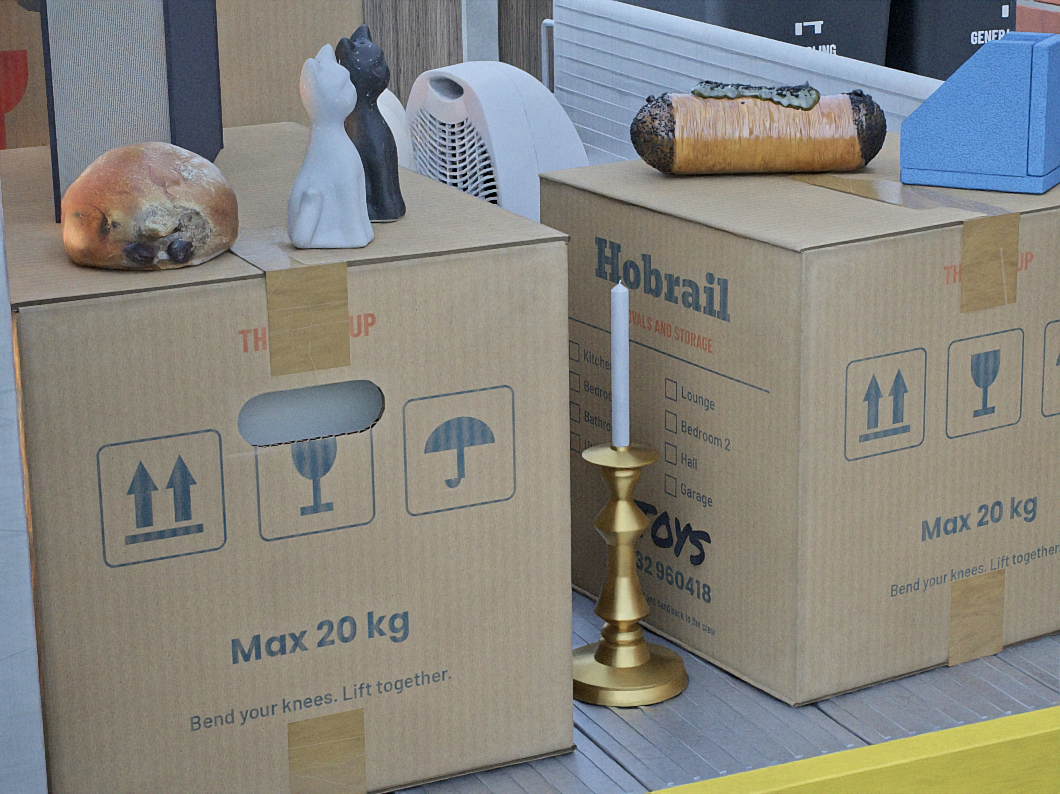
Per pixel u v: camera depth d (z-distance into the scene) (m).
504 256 1.427
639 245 1.664
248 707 1.426
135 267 1.368
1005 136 1.647
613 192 1.685
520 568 1.483
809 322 1.527
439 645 1.471
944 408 1.605
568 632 1.511
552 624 1.504
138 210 1.356
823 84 2.706
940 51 6.277
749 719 1.581
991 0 6.289
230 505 1.388
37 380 1.321
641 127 1.711
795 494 1.559
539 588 1.493
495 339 1.437
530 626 1.497
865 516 1.589
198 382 1.361
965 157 1.663
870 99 1.727
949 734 1.554
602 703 1.606
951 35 6.275
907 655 1.639
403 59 6.501
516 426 1.458
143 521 1.367
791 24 6.053
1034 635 1.700
